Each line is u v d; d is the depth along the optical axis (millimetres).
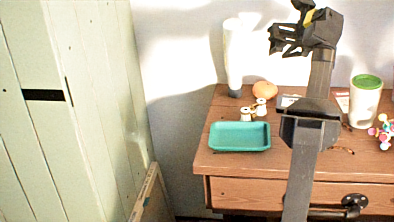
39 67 978
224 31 1287
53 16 932
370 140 1216
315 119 816
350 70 1407
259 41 1401
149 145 1661
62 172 1161
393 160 1138
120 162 1371
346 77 1424
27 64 978
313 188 1155
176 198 1866
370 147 1188
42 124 1074
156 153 1736
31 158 1151
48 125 1073
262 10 1340
